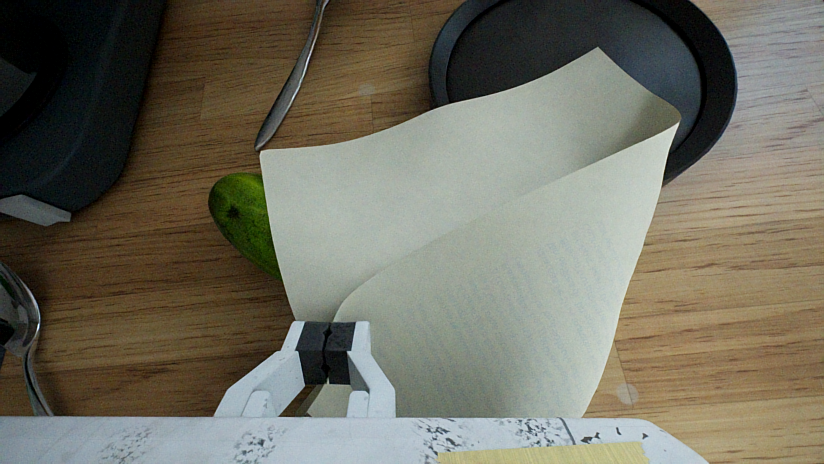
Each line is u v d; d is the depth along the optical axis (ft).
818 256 0.576
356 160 0.643
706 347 0.551
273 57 0.872
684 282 0.587
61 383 0.657
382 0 0.894
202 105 0.847
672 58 0.674
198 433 0.278
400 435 0.275
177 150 0.810
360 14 0.886
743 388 0.528
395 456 0.260
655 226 0.623
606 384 0.551
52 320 0.703
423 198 0.590
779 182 0.623
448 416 0.464
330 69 0.837
